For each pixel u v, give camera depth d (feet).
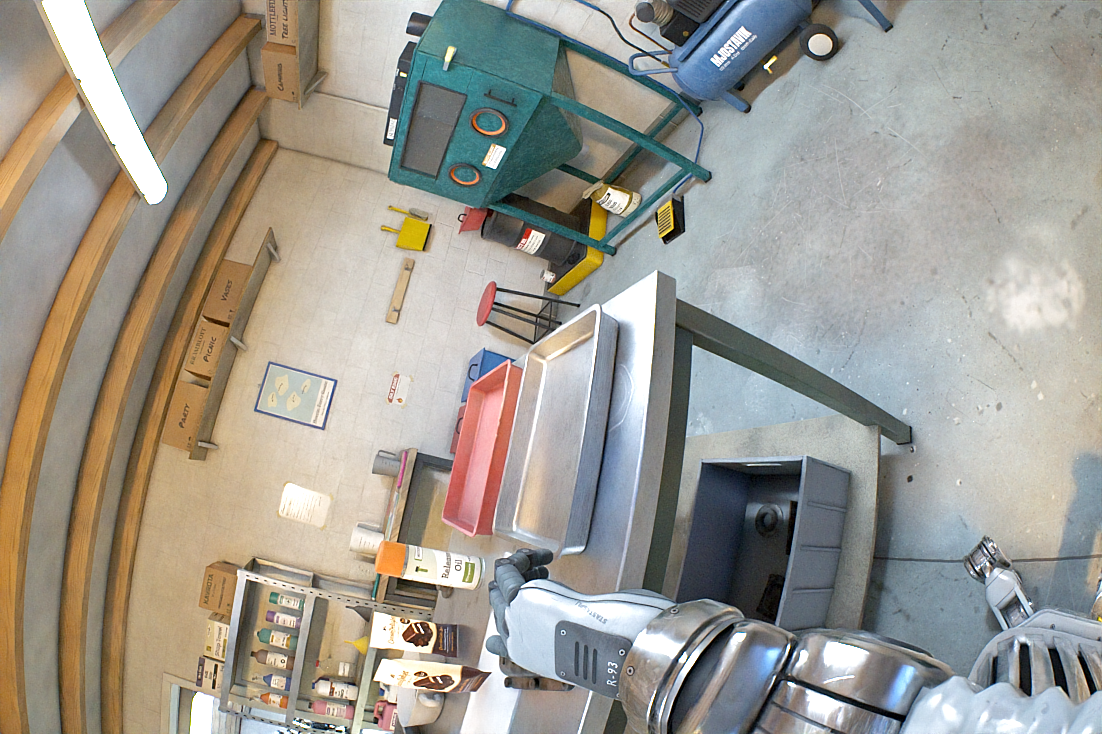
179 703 11.200
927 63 1.904
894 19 2.127
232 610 6.355
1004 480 1.401
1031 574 0.983
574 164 8.507
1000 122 1.301
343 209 9.632
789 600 1.940
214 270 8.398
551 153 6.518
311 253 9.240
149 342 7.180
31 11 1.753
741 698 0.348
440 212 10.273
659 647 0.443
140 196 4.750
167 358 7.783
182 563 7.323
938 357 2.130
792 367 1.883
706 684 0.379
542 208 9.051
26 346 3.723
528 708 1.576
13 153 2.464
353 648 7.911
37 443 3.777
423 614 7.218
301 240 9.231
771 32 3.397
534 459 2.332
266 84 6.544
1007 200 1.417
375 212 9.827
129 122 3.579
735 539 3.021
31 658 3.772
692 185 6.034
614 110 6.830
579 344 2.171
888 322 2.653
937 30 1.635
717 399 4.709
